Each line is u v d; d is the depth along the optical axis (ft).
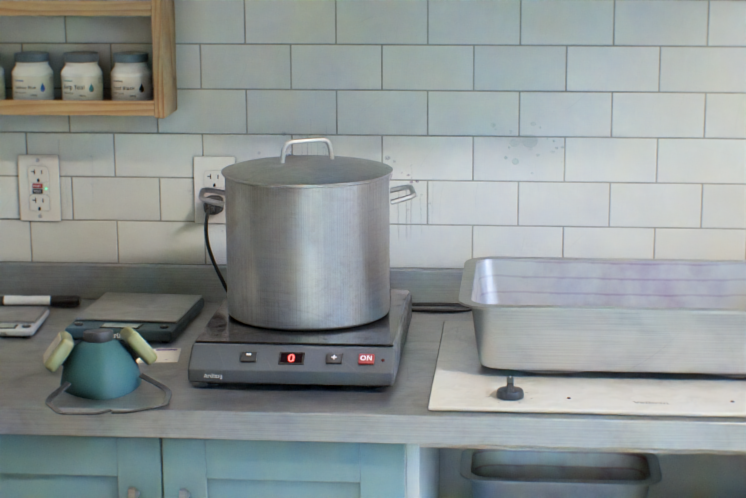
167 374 8.164
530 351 7.948
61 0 9.055
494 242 9.395
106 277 9.569
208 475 7.743
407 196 8.268
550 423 7.489
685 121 9.168
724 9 9.025
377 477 7.678
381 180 8.195
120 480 7.783
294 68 9.281
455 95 9.240
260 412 7.592
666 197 9.263
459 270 9.406
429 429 7.541
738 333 7.833
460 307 9.401
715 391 7.790
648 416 7.511
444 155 9.315
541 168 9.286
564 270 8.787
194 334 8.870
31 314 9.021
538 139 9.254
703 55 9.085
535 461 9.482
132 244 9.567
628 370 7.945
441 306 9.424
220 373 7.876
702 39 9.068
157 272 9.538
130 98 9.105
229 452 7.711
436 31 9.175
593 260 8.770
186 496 7.662
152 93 9.214
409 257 9.452
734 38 9.053
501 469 9.502
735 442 7.439
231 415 7.603
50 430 7.689
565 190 9.301
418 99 9.261
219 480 7.764
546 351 7.941
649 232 9.312
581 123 9.216
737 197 9.232
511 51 9.165
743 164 9.191
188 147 9.423
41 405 7.694
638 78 9.140
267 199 8.023
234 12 9.243
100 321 8.863
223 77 9.323
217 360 7.908
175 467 7.747
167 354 8.497
